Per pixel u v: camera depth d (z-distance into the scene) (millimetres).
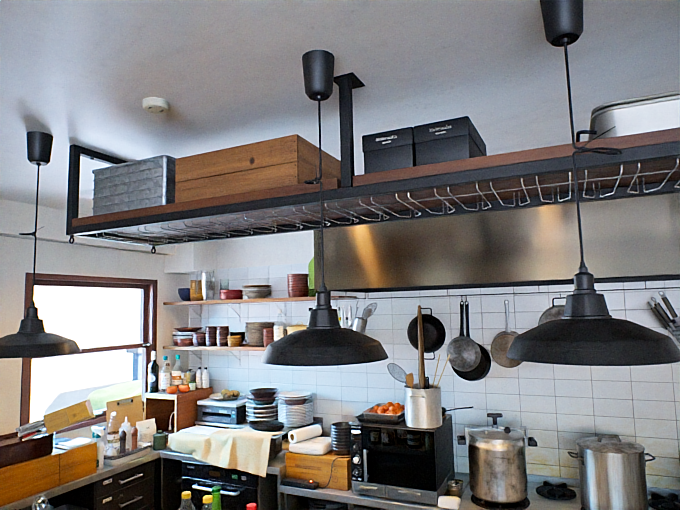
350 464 2828
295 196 1389
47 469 2616
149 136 1778
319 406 3485
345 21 1096
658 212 2045
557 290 2882
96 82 1351
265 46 1192
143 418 3570
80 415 2662
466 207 1577
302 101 1515
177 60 1246
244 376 3782
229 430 3307
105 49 1183
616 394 2706
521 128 1794
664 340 823
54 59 1221
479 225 2362
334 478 2812
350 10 1056
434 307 3190
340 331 1118
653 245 2043
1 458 2427
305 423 3344
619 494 2228
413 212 1653
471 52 1244
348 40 1175
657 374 2631
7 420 2706
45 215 2870
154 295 3732
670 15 1096
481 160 1174
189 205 1560
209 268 3901
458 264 2389
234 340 3533
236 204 1477
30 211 2789
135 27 1095
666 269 2016
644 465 2287
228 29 1115
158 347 3748
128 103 1493
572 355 817
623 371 2702
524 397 2910
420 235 2484
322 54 1213
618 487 2232
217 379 3890
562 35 983
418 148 1290
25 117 1573
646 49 1245
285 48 1204
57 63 1241
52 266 3013
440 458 2634
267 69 1307
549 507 2469
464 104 1568
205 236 1865
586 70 1354
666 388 2608
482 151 1394
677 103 1045
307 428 3059
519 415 2913
